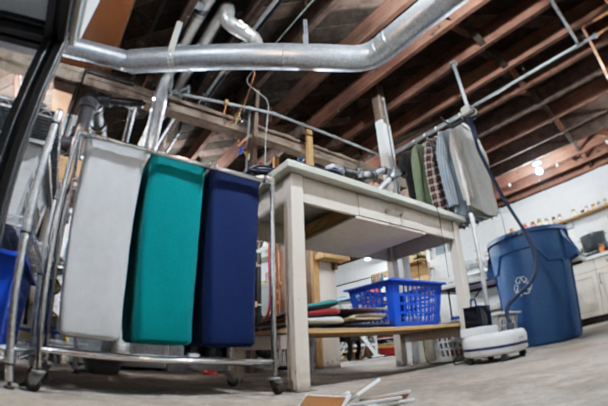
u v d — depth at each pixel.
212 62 2.240
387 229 1.861
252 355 2.397
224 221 1.281
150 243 1.091
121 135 3.829
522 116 3.802
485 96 3.421
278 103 3.506
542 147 4.315
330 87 3.355
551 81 3.198
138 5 2.304
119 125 3.650
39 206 1.208
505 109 3.625
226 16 2.195
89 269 0.946
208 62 2.239
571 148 4.308
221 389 1.289
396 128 3.838
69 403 0.660
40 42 0.518
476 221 2.457
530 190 5.491
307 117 3.782
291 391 1.201
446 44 2.843
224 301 1.178
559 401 0.506
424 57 2.995
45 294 0.810
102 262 0.974
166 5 2.347
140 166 1.152
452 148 2.405
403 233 1.939
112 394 0.916
